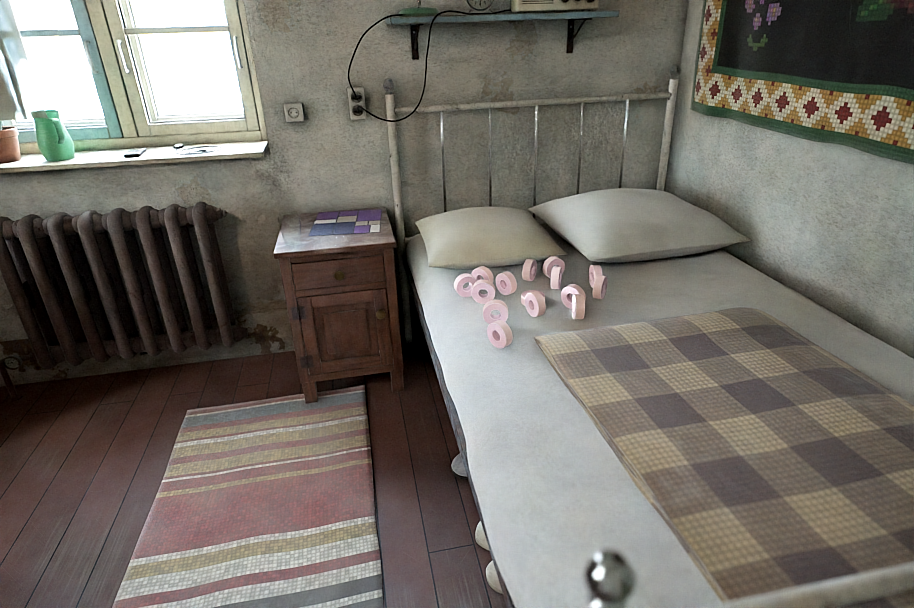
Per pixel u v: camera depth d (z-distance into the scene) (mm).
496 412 1239
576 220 1995
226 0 2116
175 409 2177
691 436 1119
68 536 1647
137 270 2187
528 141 2361
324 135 2192
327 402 2178
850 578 586
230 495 1765
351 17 2044
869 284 1602
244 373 2389
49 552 1599
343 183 2283
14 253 2076
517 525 991
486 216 2002
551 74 2265
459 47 2156
